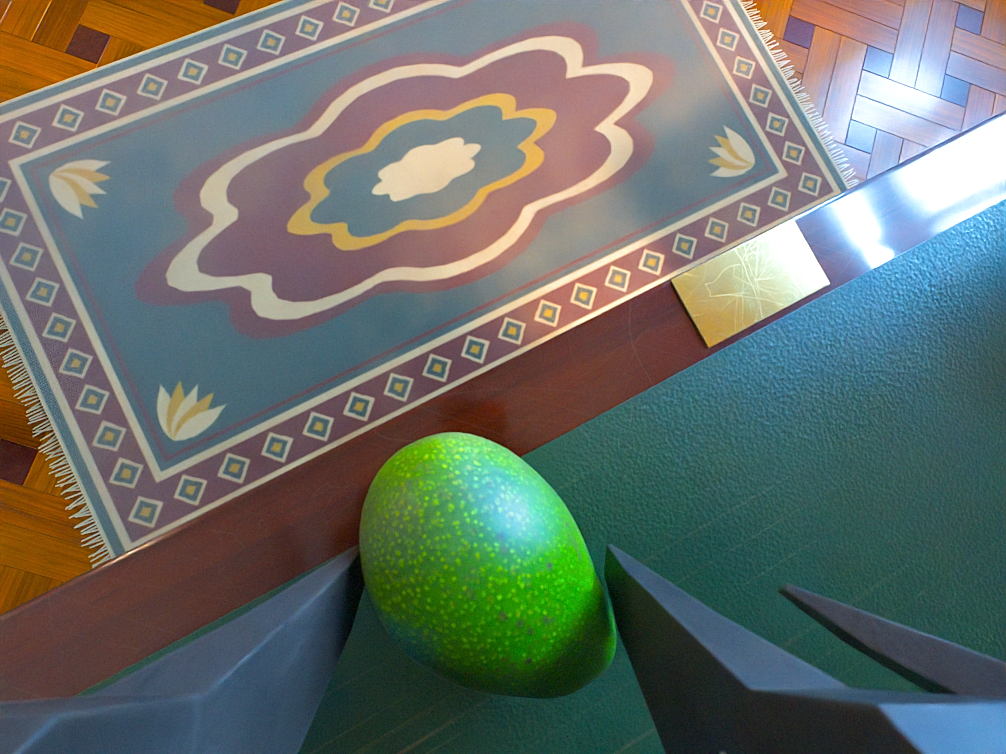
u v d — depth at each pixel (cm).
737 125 101.3
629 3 102.4
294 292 88.9
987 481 16.1
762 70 103.4
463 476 9.4
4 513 81.0
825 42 106.5
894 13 109.1
